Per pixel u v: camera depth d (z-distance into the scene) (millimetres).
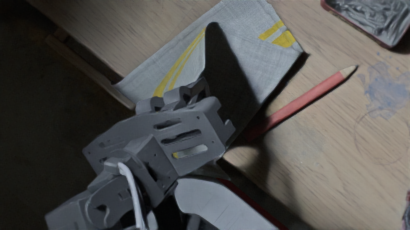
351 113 886
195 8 888
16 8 1790
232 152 885
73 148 1785
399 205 884
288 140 886
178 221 678
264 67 872
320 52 887
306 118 886
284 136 886
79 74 1786
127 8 888
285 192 885
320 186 885
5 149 1785
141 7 888
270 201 1782
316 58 887
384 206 884
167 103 704
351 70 882
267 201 1782
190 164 675
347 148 886
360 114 886
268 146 886
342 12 887
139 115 672
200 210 1024
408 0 885
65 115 1786
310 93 879
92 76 981
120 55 887
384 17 880
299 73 887
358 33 888
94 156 727
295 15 888
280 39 885
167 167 680
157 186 644
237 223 1024
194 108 652
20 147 1785
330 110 886
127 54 887
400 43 888
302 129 886
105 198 602
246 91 874
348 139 886
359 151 884
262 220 1024
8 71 1788
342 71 881
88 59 1788
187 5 888
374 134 886
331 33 888
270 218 1574
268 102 886
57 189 1783
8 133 1785
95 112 1786
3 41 1789
